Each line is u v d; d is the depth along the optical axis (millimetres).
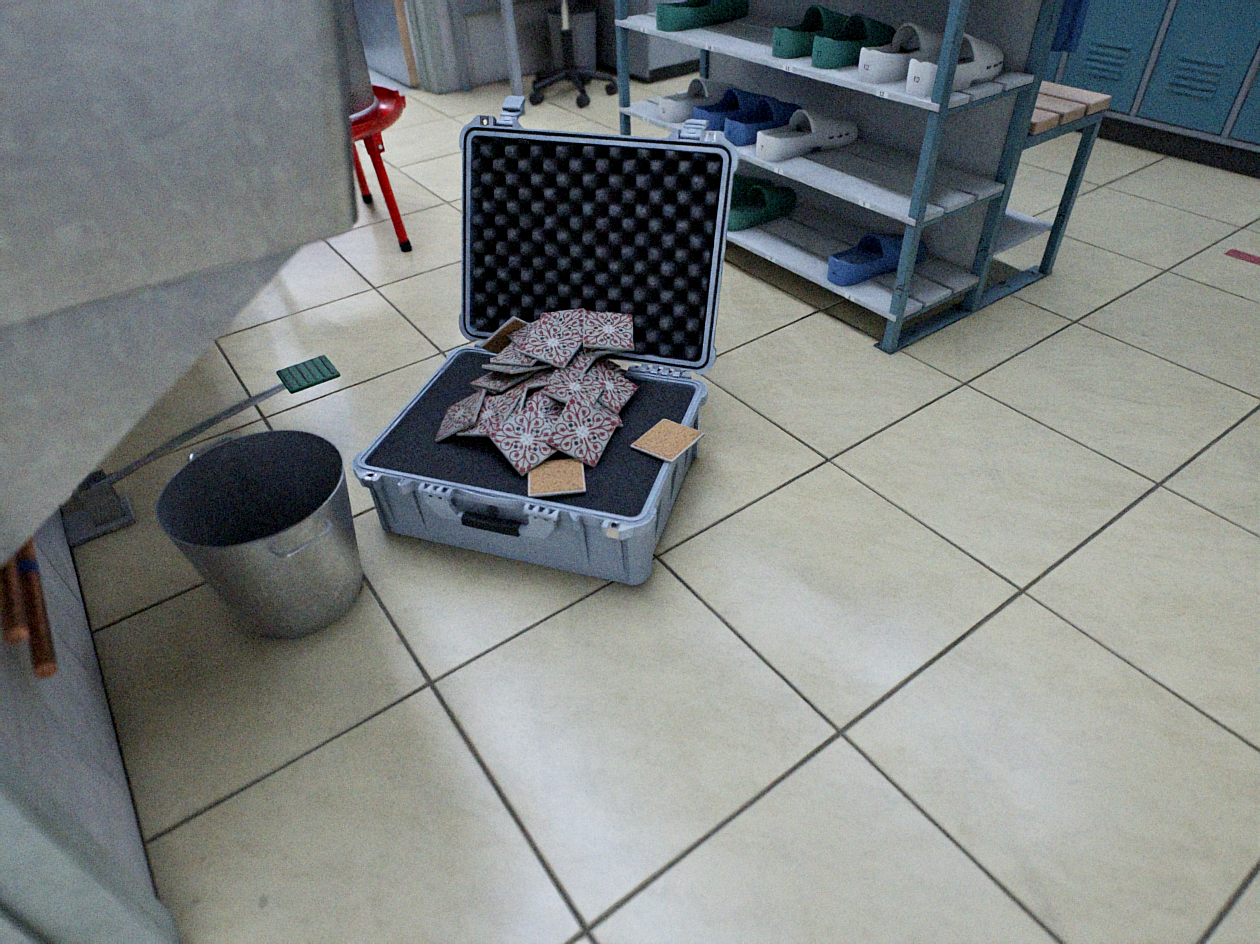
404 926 922
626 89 2226
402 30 3497
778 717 1114
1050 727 1089
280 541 1094
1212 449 1526
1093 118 1809
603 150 1428
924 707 1119
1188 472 1478
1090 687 1135
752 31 1962
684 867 963
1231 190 2467
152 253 709
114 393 779
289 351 1913
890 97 1540
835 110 2035
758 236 2088
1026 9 1566
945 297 1833
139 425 1699
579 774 1059
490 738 1104
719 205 1374
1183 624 1214
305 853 990
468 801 1035
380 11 3575
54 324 719
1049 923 903
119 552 1407
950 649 1197
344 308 2069
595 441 1307
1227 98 2492
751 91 2243
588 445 1304
